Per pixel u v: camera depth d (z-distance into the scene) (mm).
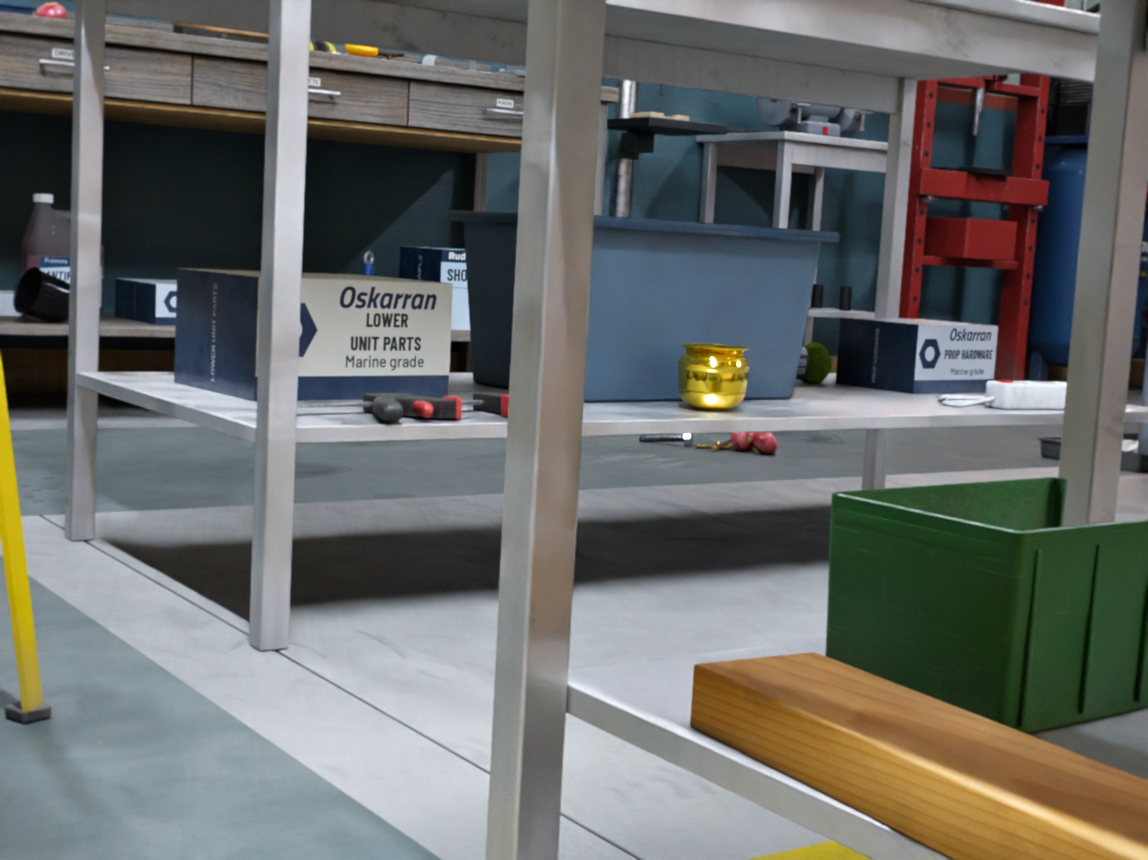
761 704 880
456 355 5034
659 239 2329
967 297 6308
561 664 1011
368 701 1657
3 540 1494
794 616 2156
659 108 5365
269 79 1770
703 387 2268
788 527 2860
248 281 2090
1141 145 1262
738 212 5610
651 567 2433
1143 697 1029
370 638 1913
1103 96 1264
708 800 1415
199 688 1668
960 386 2871
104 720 1544
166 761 1436
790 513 3017
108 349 4416
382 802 1364
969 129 6195
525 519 990
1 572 2152
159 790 1362
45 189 4280
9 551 1496
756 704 884
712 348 2258
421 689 1710
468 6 2560
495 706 1023
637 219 2275
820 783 837
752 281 2451
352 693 1685
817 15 2167
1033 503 1170
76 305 2342
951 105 6124
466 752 1509
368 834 1289
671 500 3093
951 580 966
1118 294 1269
